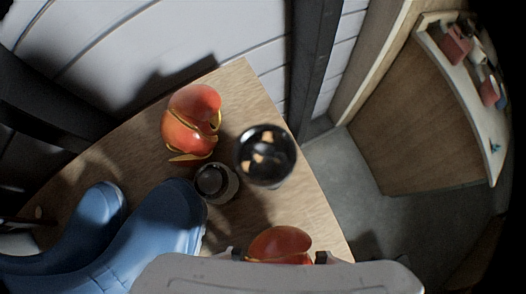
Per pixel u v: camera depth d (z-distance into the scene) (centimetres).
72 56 25.4
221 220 26.4
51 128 24.3
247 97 30.0
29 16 13.2
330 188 117.9
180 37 34.3
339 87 84.9
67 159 47.8
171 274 12.6
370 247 104.4
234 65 31.8
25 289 7.0
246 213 26.1
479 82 32.5
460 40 29.2
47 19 16.5
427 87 48.1
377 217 108.1
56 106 26.0
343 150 121.8
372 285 10.3
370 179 114.4
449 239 90.3
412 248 97.4
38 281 10.0
